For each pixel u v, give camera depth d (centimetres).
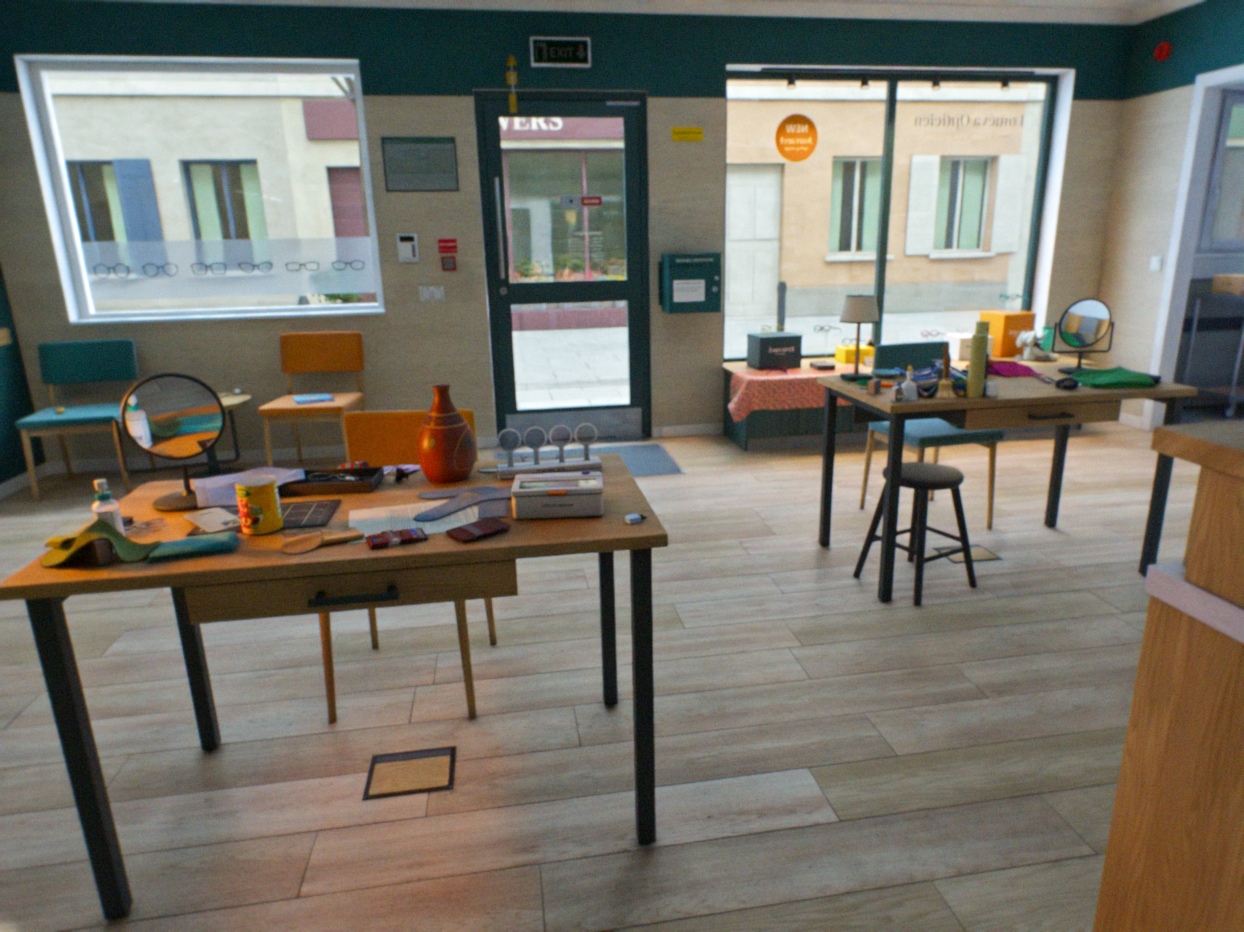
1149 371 536.3
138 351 482.9
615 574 325.7
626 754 211.1
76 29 434.7
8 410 456.4
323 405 449.5
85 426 436.2
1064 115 543.6
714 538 362.7
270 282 499.1
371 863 175.7
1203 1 478.5
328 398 466.5
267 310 500.8
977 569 323.0
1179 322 520.5
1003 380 314.0
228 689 246.6
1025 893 163.9
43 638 144.4
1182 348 601.7
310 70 469.6
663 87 492.1
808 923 157.8
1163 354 524.9
